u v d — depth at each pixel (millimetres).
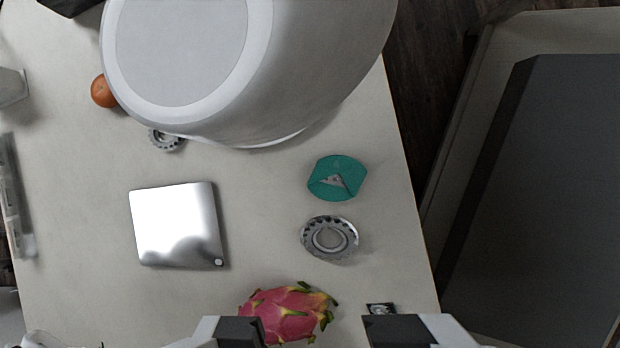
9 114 780
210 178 543
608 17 742
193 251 555
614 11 737
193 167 557
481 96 857
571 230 740
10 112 778
